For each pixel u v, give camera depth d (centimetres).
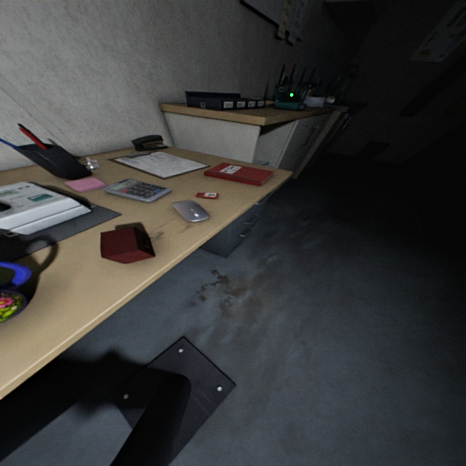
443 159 200.4
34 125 39.7
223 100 51.6
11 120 36.6
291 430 51.3
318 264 102.0
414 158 225.2
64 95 40.0
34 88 36.1
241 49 68.1
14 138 38.7
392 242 122.6
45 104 38.8
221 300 80.8
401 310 83.2
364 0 81.4
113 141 55.1
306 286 89.8
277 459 47.1
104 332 67.5
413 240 126.0
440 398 59.2
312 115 81.6
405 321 79.1
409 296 89.5
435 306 86.1
